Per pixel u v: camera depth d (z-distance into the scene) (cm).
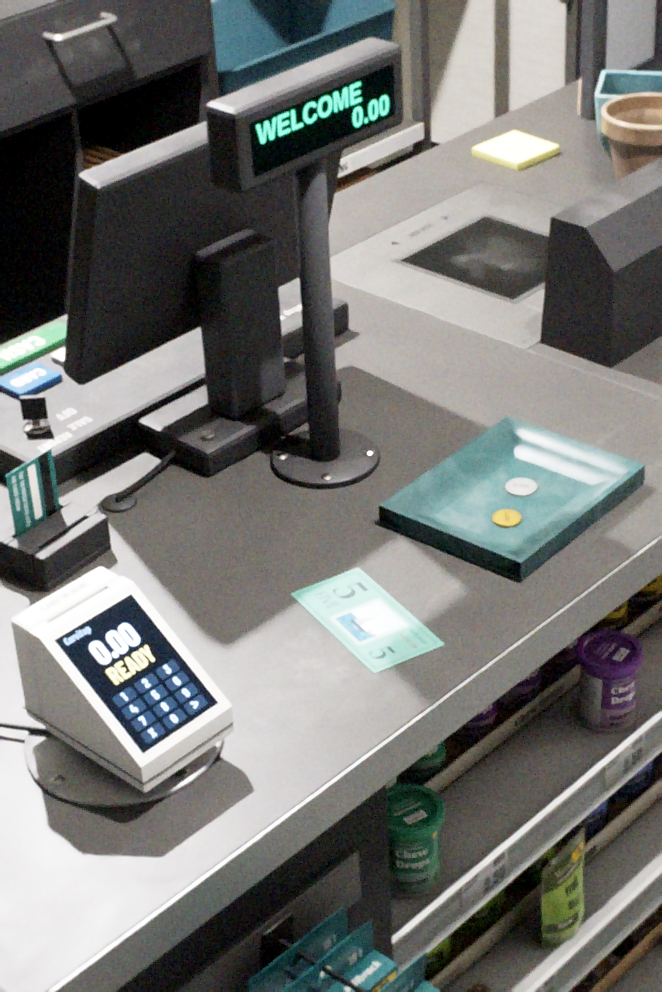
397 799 158.1
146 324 168.7
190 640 150.2
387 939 151.4
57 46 316.6
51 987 119.5
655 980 205.2
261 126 148.2
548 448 170.5
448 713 143.8
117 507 167.0
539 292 200.1
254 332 171.5
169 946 127.1
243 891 131.4
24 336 189.5
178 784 134.7
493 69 443.5
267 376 175.0
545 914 179.4
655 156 214.4
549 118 242.7
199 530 163.8
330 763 136.6
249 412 175.1
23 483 157.0
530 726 177.3
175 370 181.8
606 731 175.9
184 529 164.0
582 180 225.0
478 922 182.1
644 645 187.1
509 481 167.0
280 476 170.3
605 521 162.0
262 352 173.3
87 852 129.8
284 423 176.0
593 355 185.9
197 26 338.7
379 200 222.8
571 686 181.5
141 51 330.8
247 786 134.9
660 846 192.8
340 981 134.2
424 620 151.0
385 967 138.1
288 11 406.5
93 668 132.7
